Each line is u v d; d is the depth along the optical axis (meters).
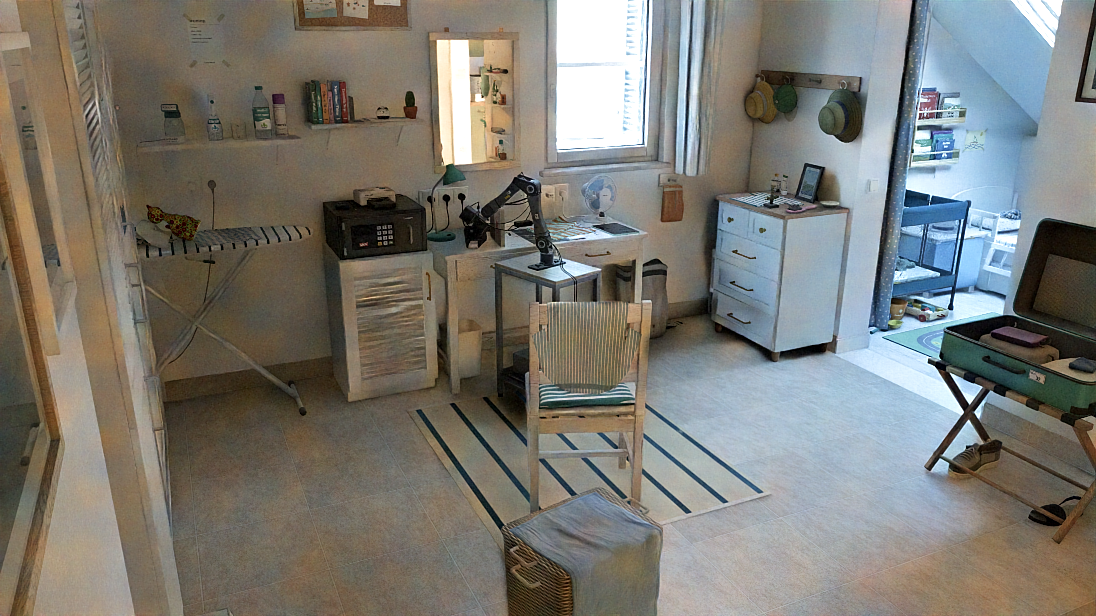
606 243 4.359
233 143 3.760
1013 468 3.550
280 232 3.884
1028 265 3.485
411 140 4.307
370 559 2.930
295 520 3.161
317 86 3.881
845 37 4.421
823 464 3.579
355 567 2.887
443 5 4.174
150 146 3.623
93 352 1.762
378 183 4.299
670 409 4.093
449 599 2.726
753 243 4.644
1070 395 2.900
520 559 2.342
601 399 3.085
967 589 2.781
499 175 4.574
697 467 3.542
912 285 5.330
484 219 3.941
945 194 6.131
